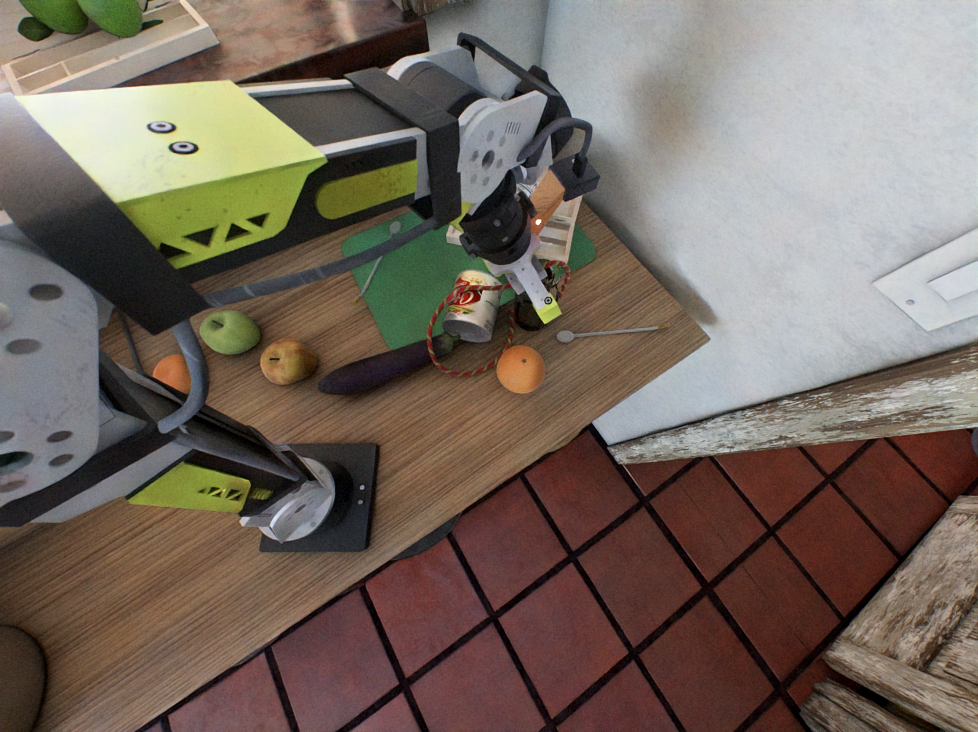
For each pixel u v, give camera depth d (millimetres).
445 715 1071
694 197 515
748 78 383
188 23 428
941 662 925
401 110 161
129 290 100
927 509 1306
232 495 228
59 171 89
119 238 92
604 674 1116
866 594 1205
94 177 93
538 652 1132
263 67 415
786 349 511
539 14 565
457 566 1219
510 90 245
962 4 248
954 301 327
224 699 1076
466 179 195
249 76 409
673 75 451
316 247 616
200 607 420
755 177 429
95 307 101
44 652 401
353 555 443
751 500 1310
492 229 279
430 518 460
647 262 670
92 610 417
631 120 539
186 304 115
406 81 183
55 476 125
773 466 1356
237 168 109
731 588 1205
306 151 123
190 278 117
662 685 1105
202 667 399
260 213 119
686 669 1121
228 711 1065
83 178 89
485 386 527
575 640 1145
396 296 577
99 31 409
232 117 125
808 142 367
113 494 157
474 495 471
